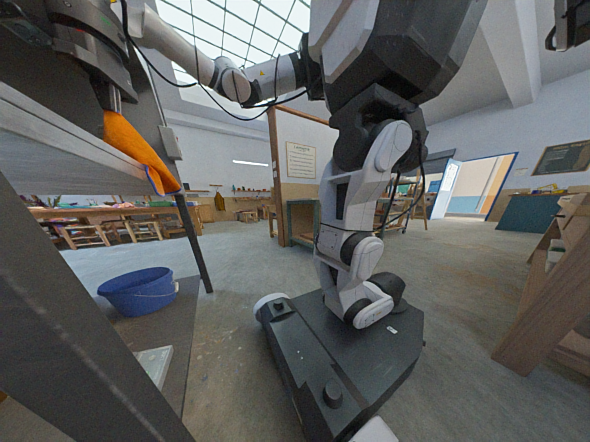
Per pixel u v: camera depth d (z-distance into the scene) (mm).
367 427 298
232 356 582
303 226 2072
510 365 517
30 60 485
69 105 545
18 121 101
